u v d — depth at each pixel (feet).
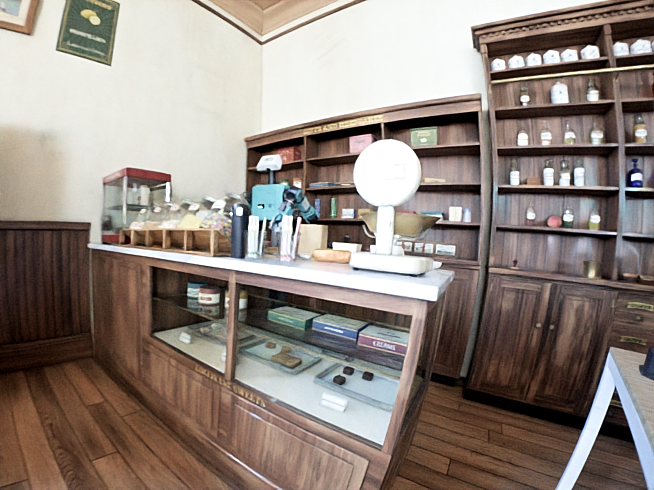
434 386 5.570
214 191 9.319
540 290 3.765
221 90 8.993
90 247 6.600
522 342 4.004
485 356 4.544
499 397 4.319
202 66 8.340
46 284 6.207
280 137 8.836
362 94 7.446
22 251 5.763
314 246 4.159
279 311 3.581
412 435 3.092
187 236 3.866
